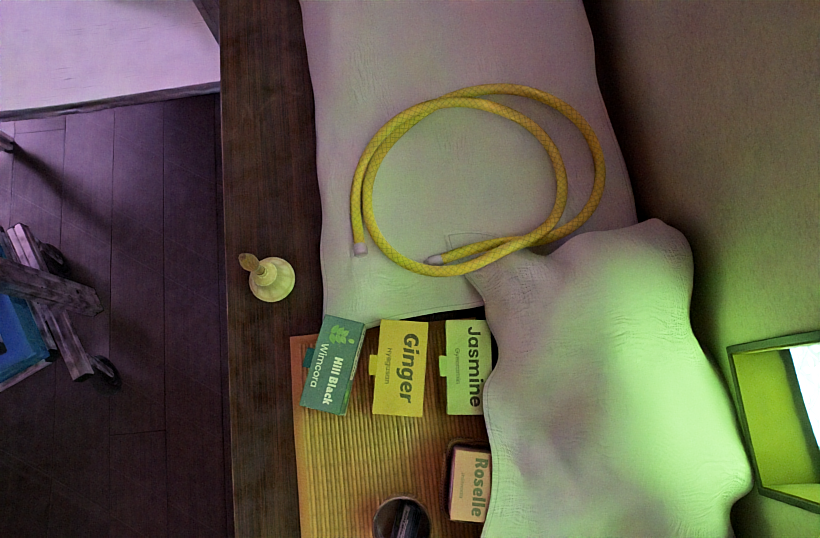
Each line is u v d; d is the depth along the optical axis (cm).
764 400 73.4
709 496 67.0
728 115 70.6
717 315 78.7
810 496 64.7
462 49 98.6
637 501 68.9
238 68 109.7
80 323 171.5
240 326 98.2
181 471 160.7
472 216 93.4
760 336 69.0
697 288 83.7
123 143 184.7
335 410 87.3
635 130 99.6
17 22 168.8
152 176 181.7
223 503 158.4
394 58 98.7
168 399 165.5
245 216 102.8
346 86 97.7
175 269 174.4
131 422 164.3
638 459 66.6
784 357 74.6
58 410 165.8
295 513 91.0
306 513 90.6
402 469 91.6
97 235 177.8
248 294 99.5
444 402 93.8
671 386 71.8
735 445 73.3
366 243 92.8
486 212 93.5
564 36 97.7
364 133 97.0
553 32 98.0
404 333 89.8
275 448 93.4
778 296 64.7
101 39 166.9
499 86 95.5
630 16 95.8
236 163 105.2
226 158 105.5
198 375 166.8
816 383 70.7
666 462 66.1
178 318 170.9
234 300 99.3
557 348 75.4
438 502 90.3
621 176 95.4
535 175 95.2
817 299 58.5
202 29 166.4
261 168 104.8
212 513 157.9
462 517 78.9
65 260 174.2
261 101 107.9
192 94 166.9
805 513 65.1
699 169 79.3
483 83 97.8
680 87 81.8
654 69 89.4
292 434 93.8
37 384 167.7
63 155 184.6
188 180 180.9
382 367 88.7
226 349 168.2
